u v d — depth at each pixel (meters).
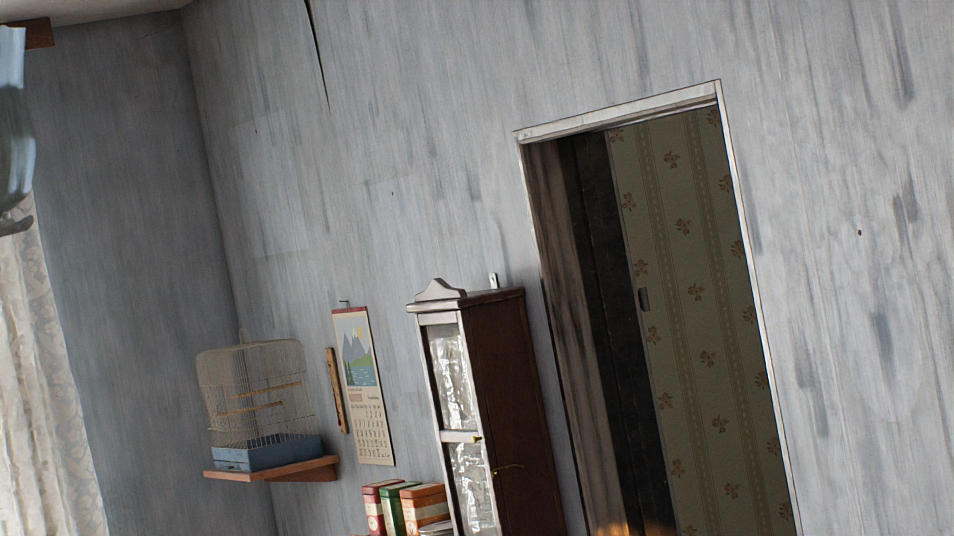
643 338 5.031
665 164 6.147
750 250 4.154
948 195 3.586
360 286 5.958
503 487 5.030
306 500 6.656
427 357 5.244
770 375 4.169
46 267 6.532
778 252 4.071
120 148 6.842
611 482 4.983
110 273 6.818
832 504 4.057
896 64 3.649
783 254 4.057
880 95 3.704
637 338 5.022
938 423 3.720
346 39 5.742
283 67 6.188
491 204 5.134
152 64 6.883
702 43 4.180
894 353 3.798
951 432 3.692
